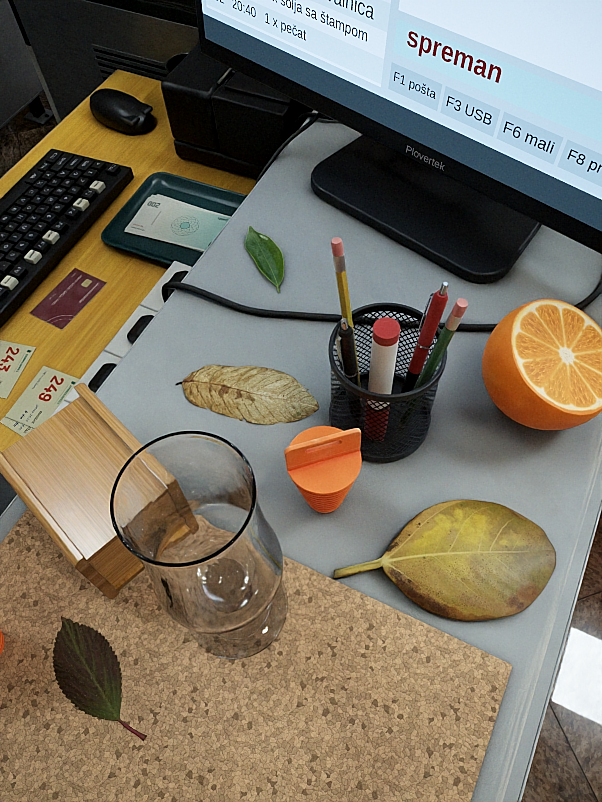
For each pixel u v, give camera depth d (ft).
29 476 1.404
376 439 1.679
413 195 2.133
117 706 1.378
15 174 3.095
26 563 1.557
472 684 1.378
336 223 2.140
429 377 1.442
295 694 1.381
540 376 1.513
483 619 1.446
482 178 1.891
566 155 1.673
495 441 1.693
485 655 1.407
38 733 1.361
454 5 1.629
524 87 1.637
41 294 2.685
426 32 1.725
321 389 1.800
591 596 4.352
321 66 2.035
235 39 2.214
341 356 1.404
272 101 2.677
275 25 2.058
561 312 1.608
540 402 1.496
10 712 1.385
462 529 1.530
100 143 3.193
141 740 1.347
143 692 1.395
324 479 1.409
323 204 2.190
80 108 3.351
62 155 3.076
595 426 1.705
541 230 2.086
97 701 1.380
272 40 2.105
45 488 1.387
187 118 2.871
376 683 1.386
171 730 1.354
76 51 3.689
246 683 1.396
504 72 1.649
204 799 1.287
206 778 1.306
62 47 3.714
